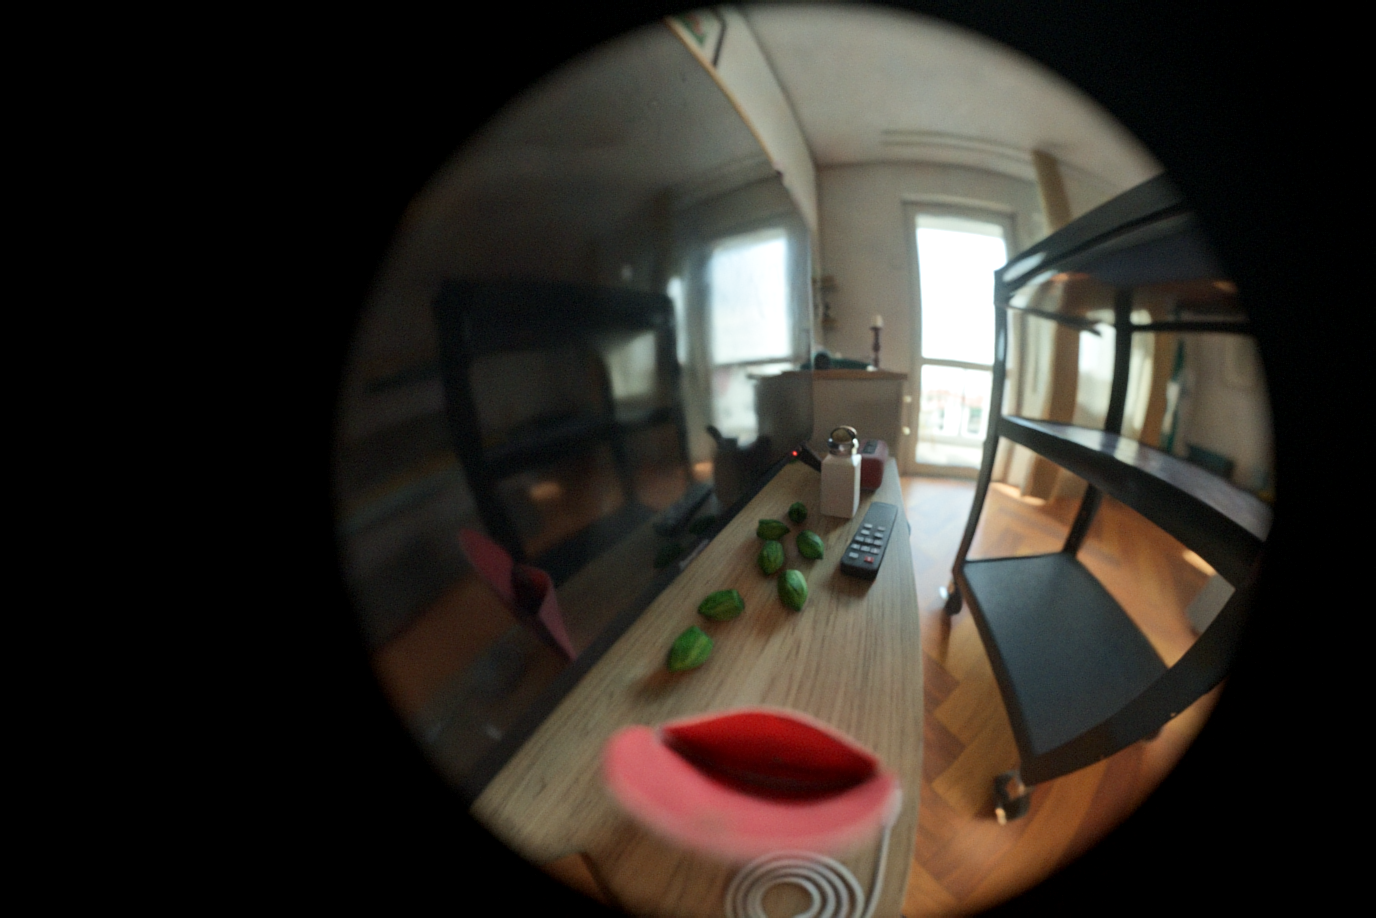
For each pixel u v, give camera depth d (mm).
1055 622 391
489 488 58
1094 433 396
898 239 1231
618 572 130
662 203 106
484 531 54
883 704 134
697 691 144
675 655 153
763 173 212
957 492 1575
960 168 805
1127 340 311
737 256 215
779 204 280
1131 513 949
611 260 92
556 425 89
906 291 1376
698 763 82
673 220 122
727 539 348
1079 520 574
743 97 254
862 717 127
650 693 134
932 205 1091
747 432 297
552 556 88
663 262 130
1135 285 101
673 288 147
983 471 567
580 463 105
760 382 317
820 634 203
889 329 1516
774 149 537
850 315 1552
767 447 360
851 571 269
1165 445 807
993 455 572
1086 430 431
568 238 63
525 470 75
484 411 53
